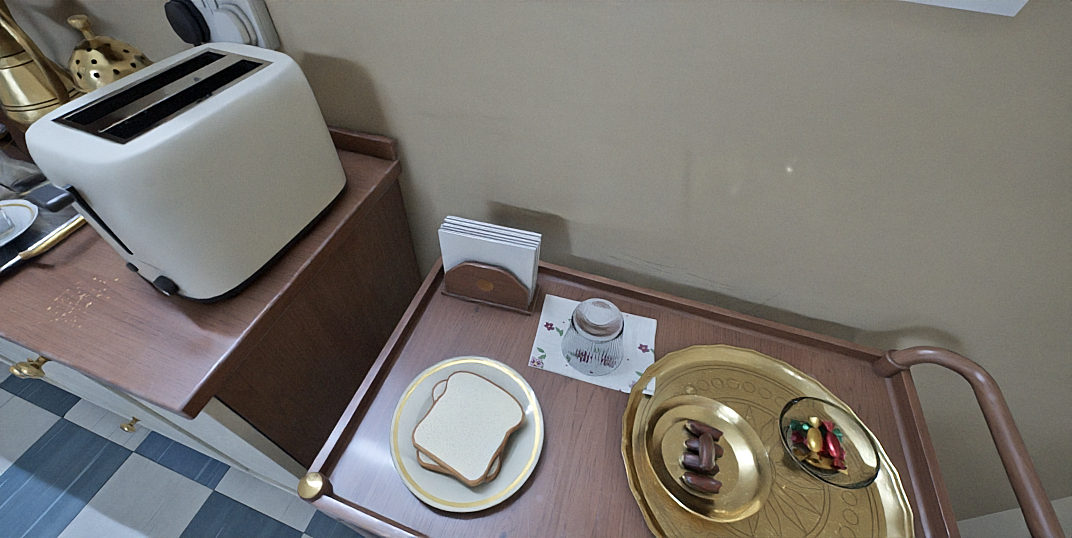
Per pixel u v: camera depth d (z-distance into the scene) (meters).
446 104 0.590
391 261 0.766
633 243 0.657
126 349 0.449
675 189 0.563
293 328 0.553
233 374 0.475
